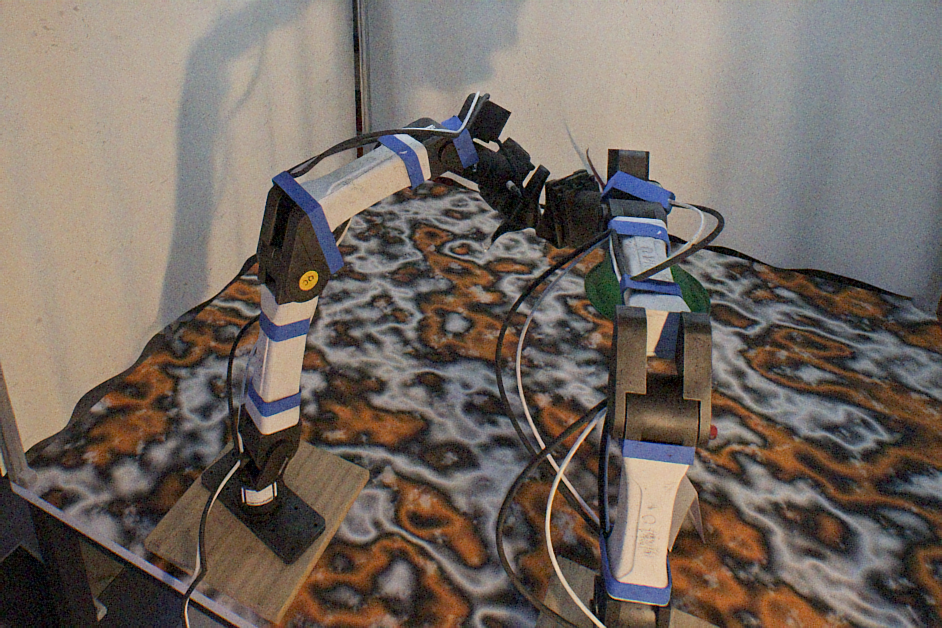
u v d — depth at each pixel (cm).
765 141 148.5
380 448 112.2
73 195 112.8
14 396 108.3
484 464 109.6
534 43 165.4
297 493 103.4
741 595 92.0
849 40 136.8
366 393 122.4
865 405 120.2
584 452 111.6
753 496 104.8
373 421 117.0
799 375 126.3
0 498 198.8
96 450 111.8
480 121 105.2
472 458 110.6
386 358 129.9
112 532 99.6
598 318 139.7
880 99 137.1
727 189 157.2
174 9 125.0
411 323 138.3
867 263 148.4
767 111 146.5
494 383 124.5
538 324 138.1
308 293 90.7
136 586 177.1
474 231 166.9
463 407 119.7
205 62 133.9
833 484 106.6
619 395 68.9
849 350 131.9
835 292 147.0
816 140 144.6
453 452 111.6
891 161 139.7
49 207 110.0
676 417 68.0
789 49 140.6
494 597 91.7
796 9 137.9
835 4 135.6
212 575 92.6
